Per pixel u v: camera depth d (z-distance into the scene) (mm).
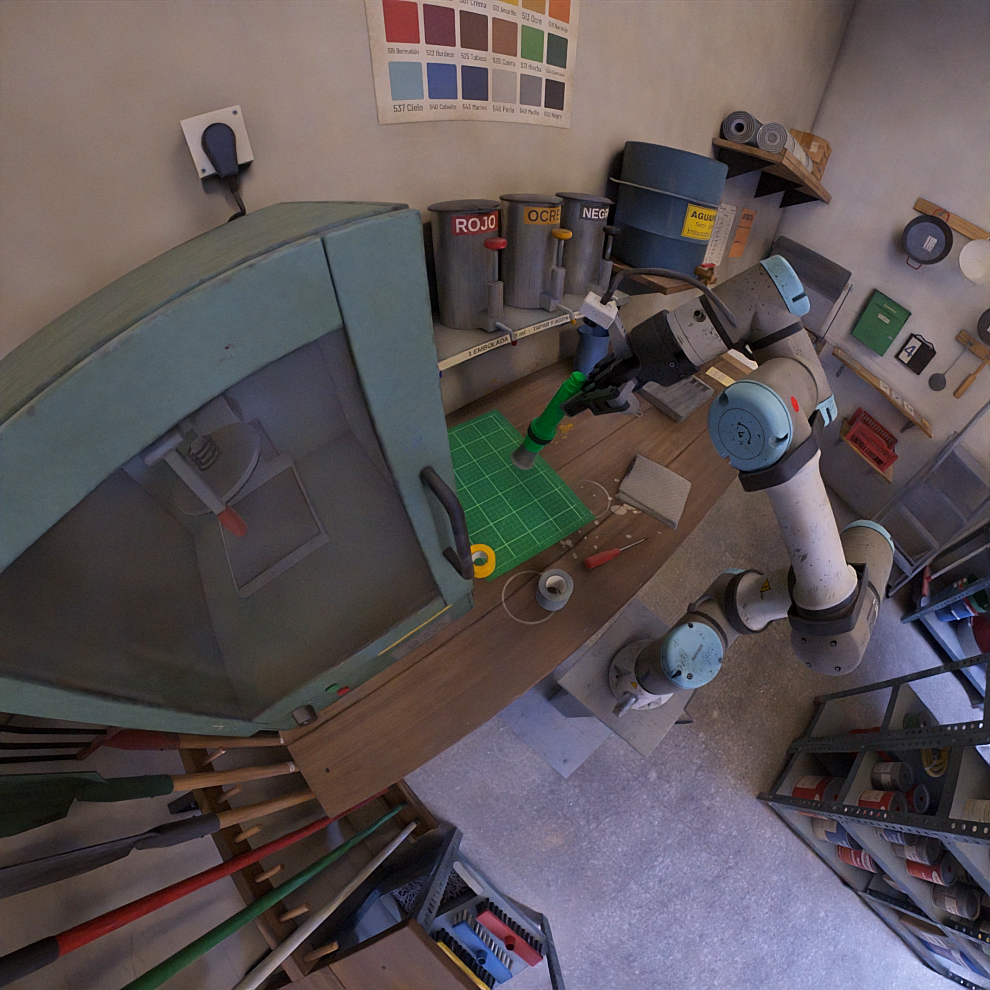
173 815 357
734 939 565
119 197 162
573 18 248
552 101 374
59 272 158
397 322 152
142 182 170
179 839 242
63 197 119
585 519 680
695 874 771
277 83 182
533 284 569
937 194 528
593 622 571
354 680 459
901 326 967
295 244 96
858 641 179
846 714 979
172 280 98
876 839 450
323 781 401
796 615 246
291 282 104
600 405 365
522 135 413
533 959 494
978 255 518
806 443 186
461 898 645
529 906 753
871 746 623
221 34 110
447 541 333
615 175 580
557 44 283
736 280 236
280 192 293
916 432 1167
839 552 196
